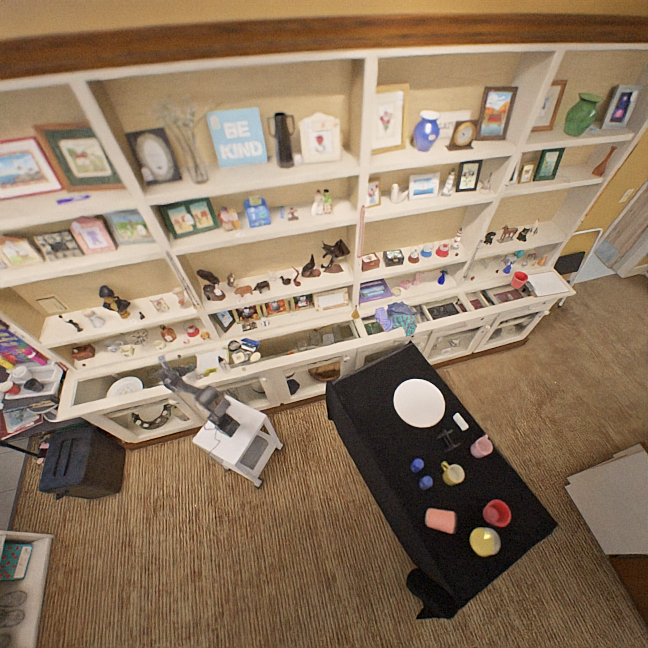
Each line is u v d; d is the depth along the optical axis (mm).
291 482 2264
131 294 1797
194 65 951
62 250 1359
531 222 2316
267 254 1857
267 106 1268
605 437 2482
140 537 2041
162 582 1905
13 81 854
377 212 1620
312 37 956
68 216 1184
